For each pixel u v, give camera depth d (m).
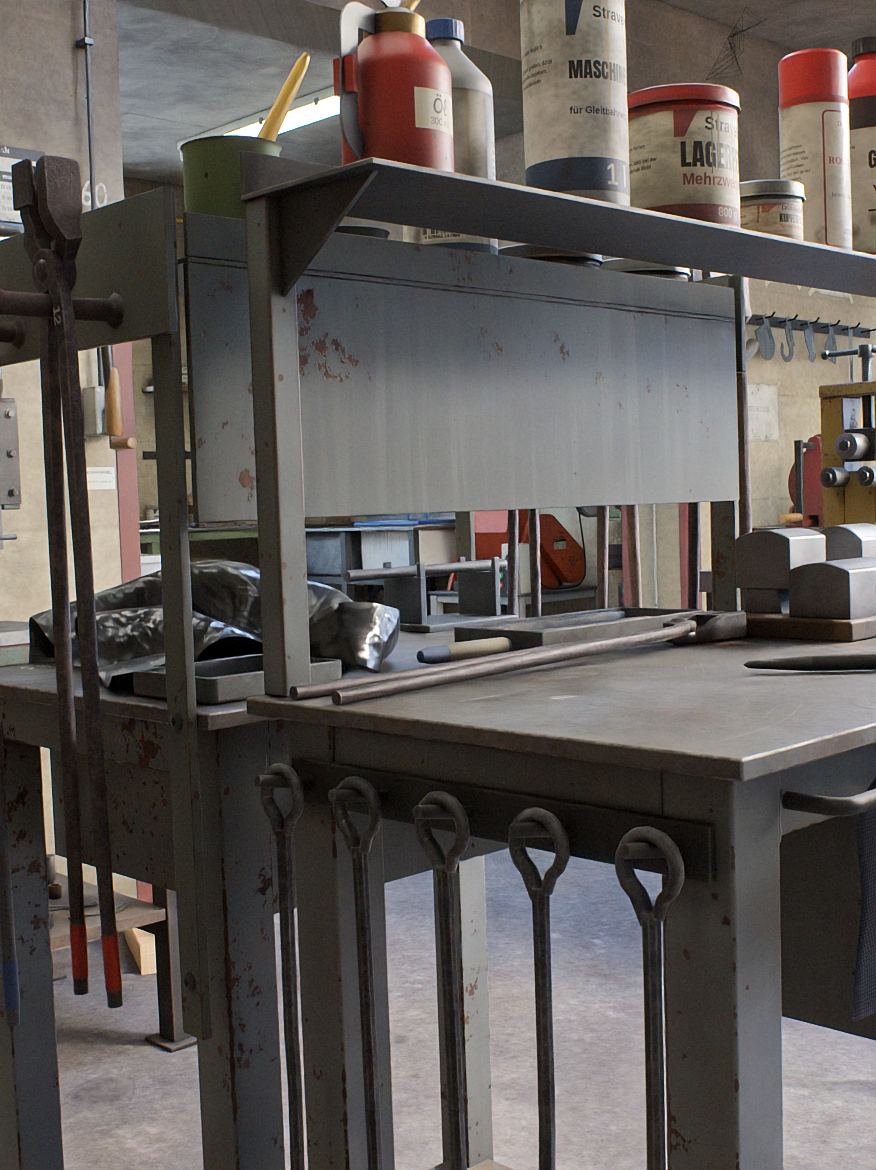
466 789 0.849
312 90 5.637
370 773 0.910
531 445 1.205
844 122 1.331
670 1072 0.760
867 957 0.793
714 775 0.704
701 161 1.145
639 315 1.305
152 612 1.250
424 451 1.119
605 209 1.032
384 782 0.901
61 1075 2.507
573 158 1.065
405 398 1.104
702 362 1.375
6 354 1.113
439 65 0.933
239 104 5.796
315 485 1.043
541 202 1.001
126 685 1.116
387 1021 0.987
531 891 0.777
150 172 6.911
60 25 3.198
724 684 0.961
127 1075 2.499
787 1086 2.358
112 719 1.106
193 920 0.989
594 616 1.435
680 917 0.749
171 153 6.556
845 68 1.334
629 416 1.297
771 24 4.999
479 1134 1.685
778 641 1.221
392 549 6.383
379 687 0.942
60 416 0.982
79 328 1.033
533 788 0.821
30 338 1.085
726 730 0.776
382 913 0.982
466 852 1.268
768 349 5.138
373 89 0.923
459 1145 0.841
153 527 7.003
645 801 0.764
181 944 1.002
